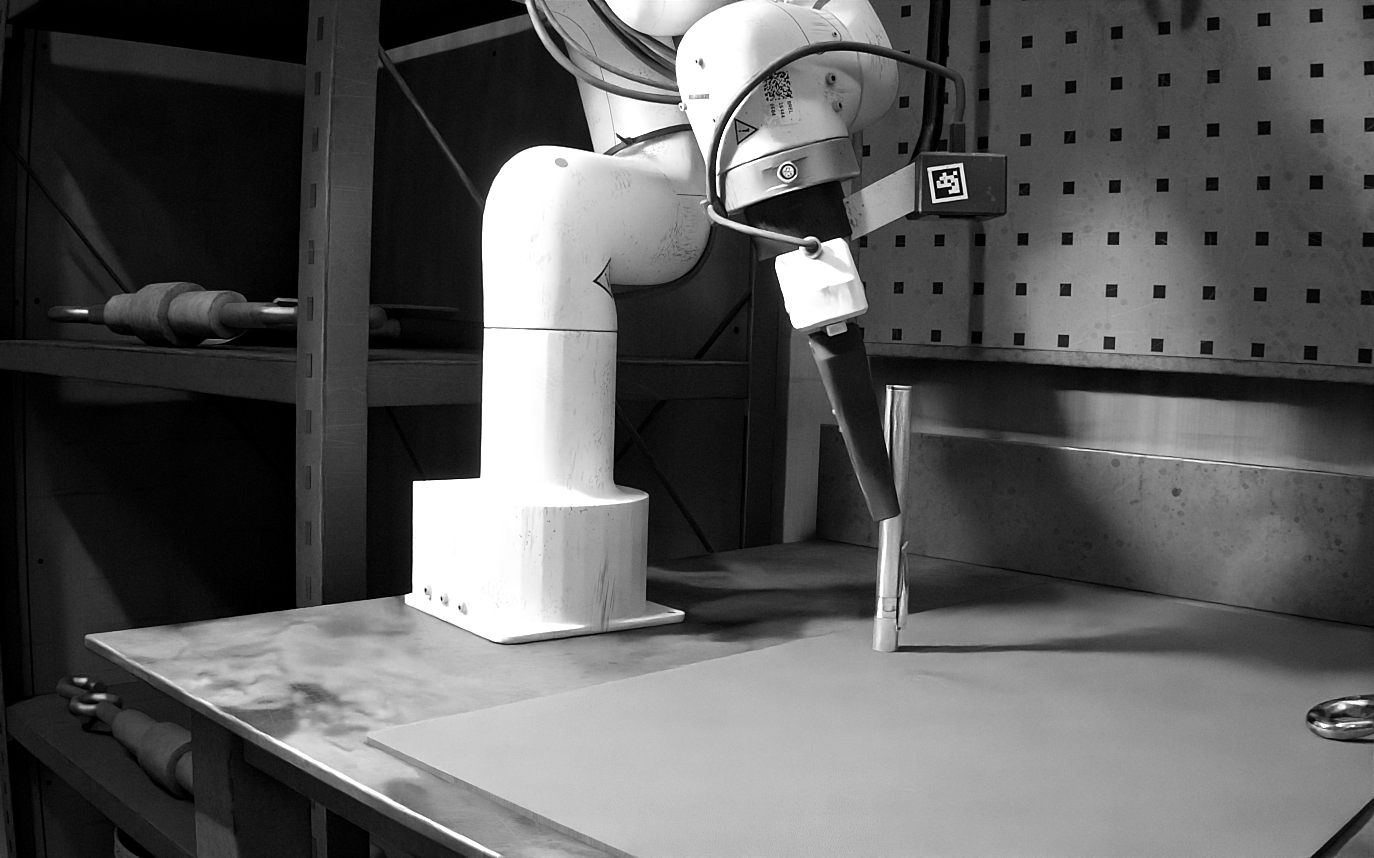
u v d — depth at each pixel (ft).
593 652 2.342
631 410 4.426
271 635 2.362
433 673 2.156
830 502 3.710
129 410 5.192
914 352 3.454
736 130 2.183
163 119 5.167
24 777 4.895
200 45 5.152
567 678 2.160
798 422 3.916
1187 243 2.895
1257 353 2.788
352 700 1.976
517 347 2.485
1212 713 1.967
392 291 5.425
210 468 5.475
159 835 3.671
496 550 2.452
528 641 2.397
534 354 2.477
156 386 3.497
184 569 5.425
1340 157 2.621
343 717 1.886
